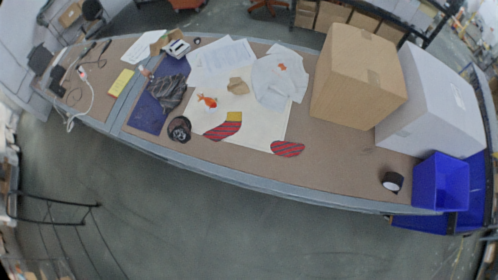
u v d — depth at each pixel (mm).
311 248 1297
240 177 666
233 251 1296
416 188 587
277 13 2390
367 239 1291
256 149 704
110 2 2488
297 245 1313
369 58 492
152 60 900
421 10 1189
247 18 2336
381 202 614
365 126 683
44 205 1202
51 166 1473
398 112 555
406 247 1202
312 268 1225
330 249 1284
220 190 1490
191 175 1533
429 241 1175
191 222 1380
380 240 1273
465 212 752
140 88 826
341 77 477
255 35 2176
